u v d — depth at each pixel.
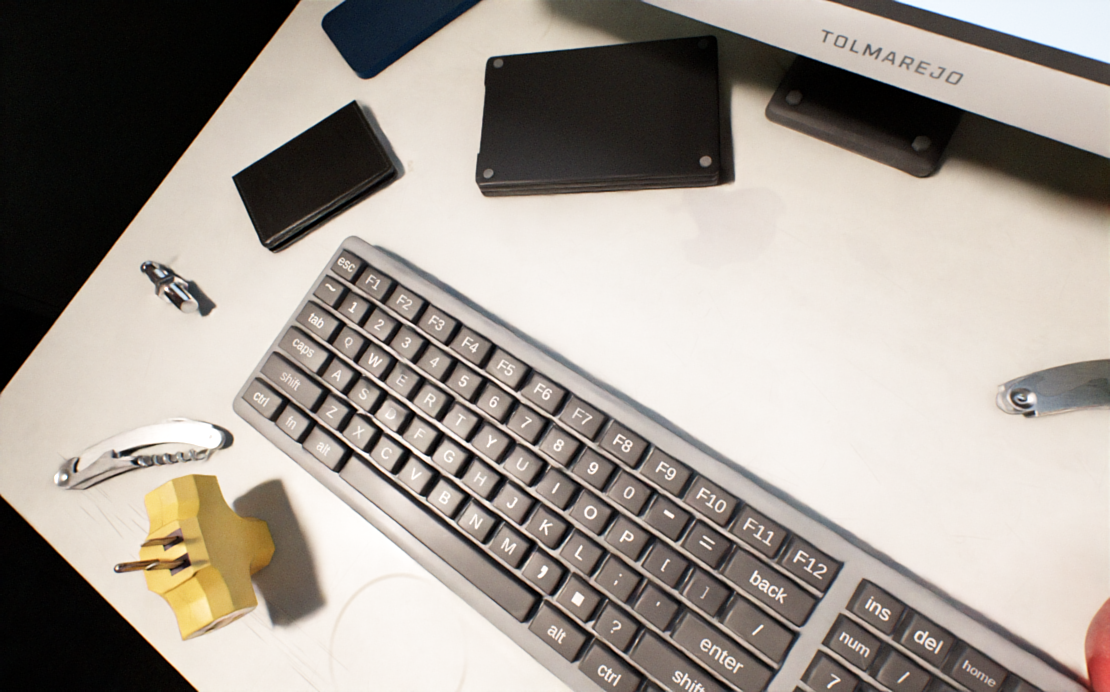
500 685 0.284
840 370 0.293
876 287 0.301
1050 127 0.200
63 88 0.641
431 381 0.315
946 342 0.287
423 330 0.317
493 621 0.280
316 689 0.300
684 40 0.343
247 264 0.380
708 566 0.265
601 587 0.273
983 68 0.195
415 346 0.315
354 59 0.399
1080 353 0.275
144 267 0.381
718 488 0.266
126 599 0.333
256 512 0.333
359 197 0.373
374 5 0.409
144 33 0.682
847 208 0.314
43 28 0.601
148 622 0.327
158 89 0.726
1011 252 0.293
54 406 0.379
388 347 0.325
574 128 0.341
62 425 0.374
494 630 0.292
